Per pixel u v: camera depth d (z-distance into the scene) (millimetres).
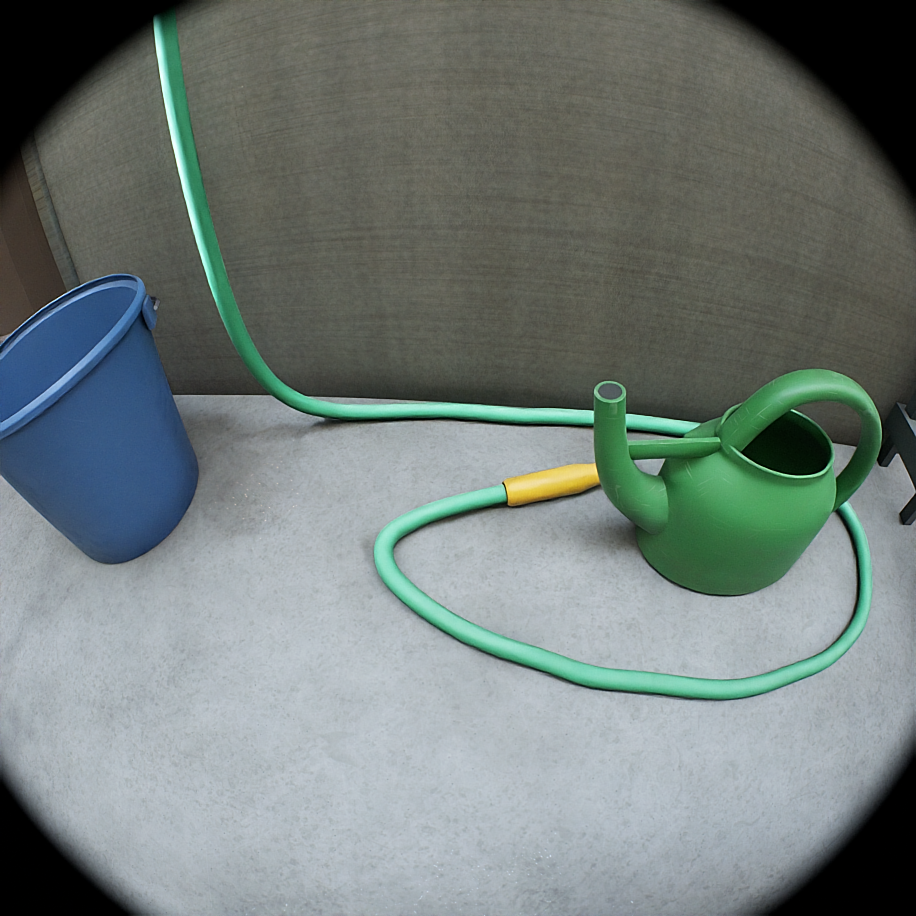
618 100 273
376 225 391
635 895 224
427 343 487
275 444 516
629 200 339
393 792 293
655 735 307
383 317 468
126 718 314
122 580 405
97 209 368
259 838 262
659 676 322
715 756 287
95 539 374
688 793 272
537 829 270
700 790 272
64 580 402
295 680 350
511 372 501
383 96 296
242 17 227
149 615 382
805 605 359
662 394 490
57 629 363
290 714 331
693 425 488
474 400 537
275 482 481
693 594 381
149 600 392
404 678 351
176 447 426
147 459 378
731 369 447
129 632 369
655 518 359
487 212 371
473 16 234
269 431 529
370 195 368
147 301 338
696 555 350
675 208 334
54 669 334
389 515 450
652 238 361
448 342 482
